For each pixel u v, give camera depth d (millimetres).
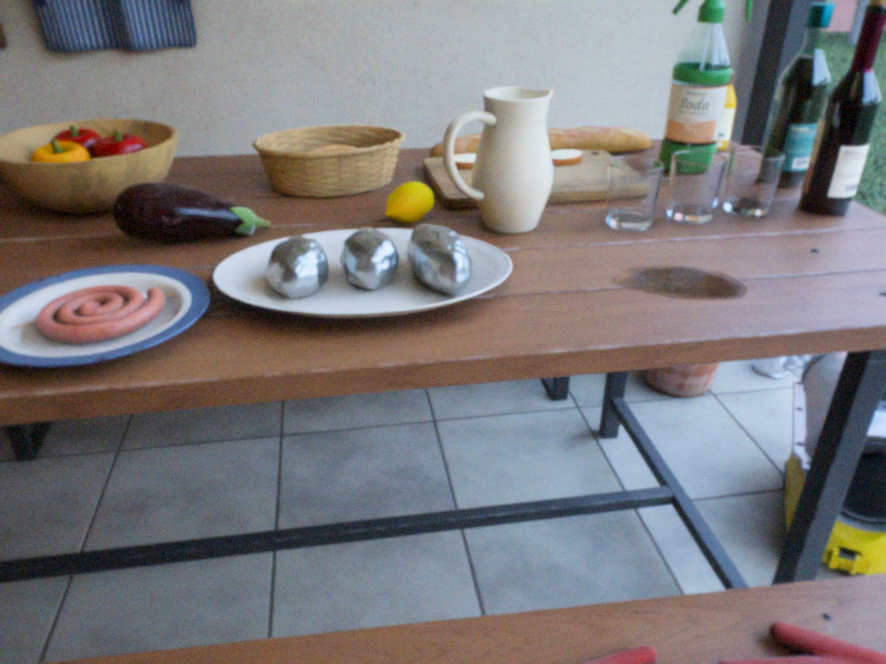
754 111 1974
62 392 692
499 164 997
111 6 1655
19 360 698
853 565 1394
